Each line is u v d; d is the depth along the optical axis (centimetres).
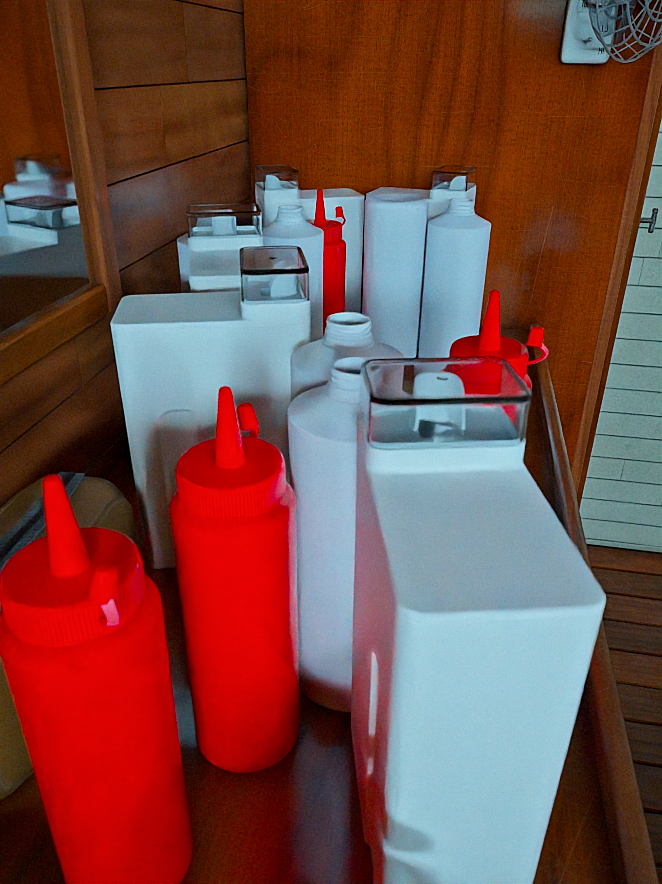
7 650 28.6
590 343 118.4
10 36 53.0
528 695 27.0
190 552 36.9
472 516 30.0
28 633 27.9
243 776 44.4
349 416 39.4
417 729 27.4
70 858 34.5
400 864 31.7
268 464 37.2
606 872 39.3
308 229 84.2
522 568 27.0
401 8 101.4
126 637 29.1
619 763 41.9
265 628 39.2
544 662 26.2
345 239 103.8
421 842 31.0
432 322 94.8
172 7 82.3
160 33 79.9
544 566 27.1
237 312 54.2
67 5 58.2
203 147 95.9
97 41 67.1
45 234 59.9
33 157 57.2
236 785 43.9
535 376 98.3
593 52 97.0
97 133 64.6
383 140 110.0
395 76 105.6
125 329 51.7
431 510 30.4
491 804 30.1
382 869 32.8
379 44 104.0
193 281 63.6
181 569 38.4
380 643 30.3
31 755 31.8
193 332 52.5
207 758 44.8
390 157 111.0
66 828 33.2
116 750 30.8
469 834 31.0
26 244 57.4
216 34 96.5
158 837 35.0
